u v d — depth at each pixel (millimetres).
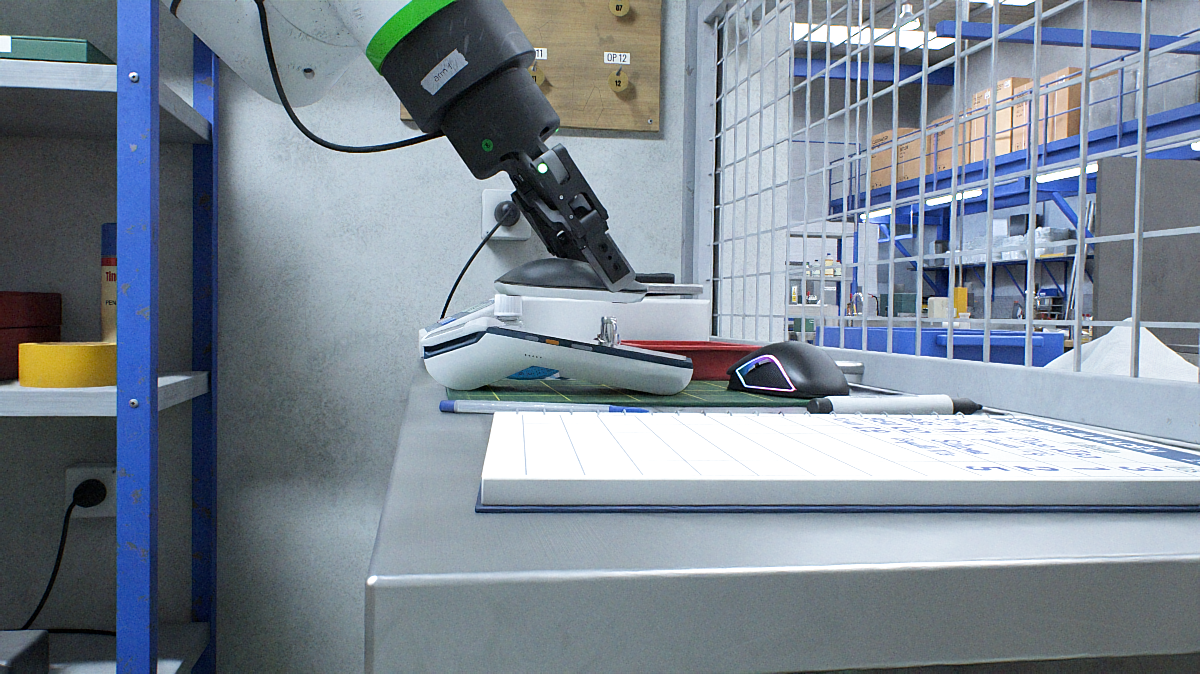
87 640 1370
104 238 1294
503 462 358
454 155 1515
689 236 1450
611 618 255
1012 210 19477
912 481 338
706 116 1414
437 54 660
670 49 1565
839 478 337
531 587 251
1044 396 620
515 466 349
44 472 1433
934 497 339
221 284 1465
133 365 1100
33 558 1435
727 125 1430
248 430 1478
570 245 757
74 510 1393
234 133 1461
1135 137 13243
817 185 23059
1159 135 12808
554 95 1523
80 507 1394
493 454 377
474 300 1527
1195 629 283
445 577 248
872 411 611
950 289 751
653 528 304
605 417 515
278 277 1478
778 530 304
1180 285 5164
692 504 332
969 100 21072
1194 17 14885
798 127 22936
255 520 1484
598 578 254
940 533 304
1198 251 5175
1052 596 276
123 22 1087
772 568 263
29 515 1432
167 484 1462
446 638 248
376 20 664
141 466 1105
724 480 333
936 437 452
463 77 662
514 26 688
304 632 1501
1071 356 957
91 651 1327
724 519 319
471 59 661
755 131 1437
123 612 1107
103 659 1298
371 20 666
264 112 1467
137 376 1101
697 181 1428
